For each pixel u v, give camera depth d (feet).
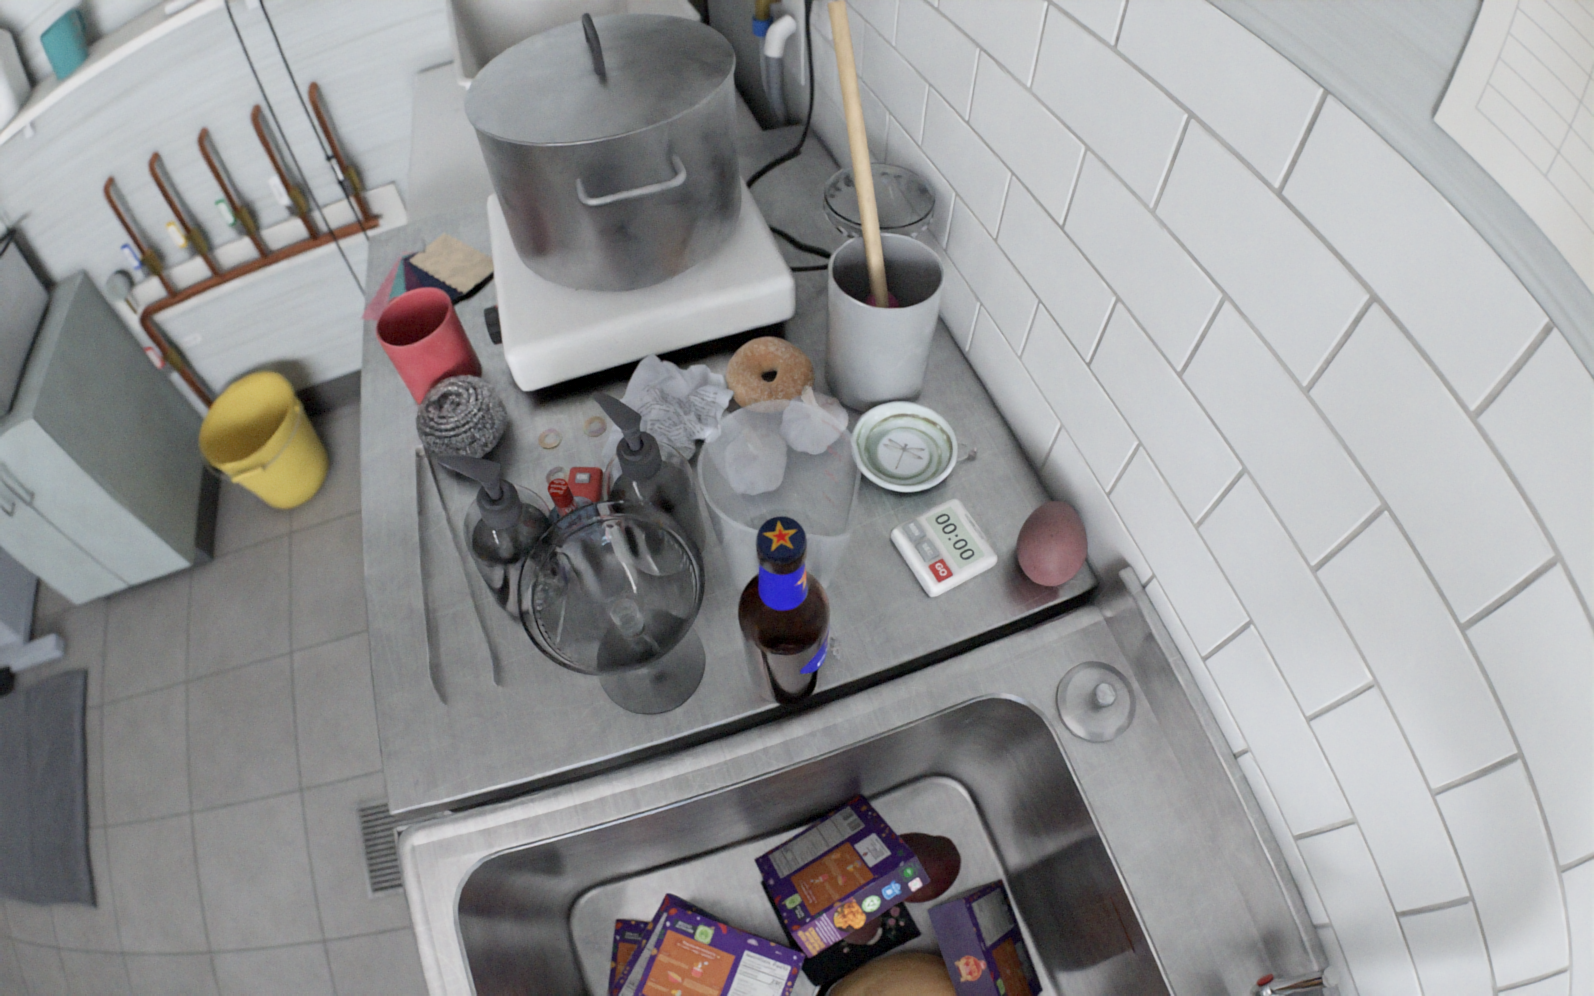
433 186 3.446
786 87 3.469
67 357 3.761
